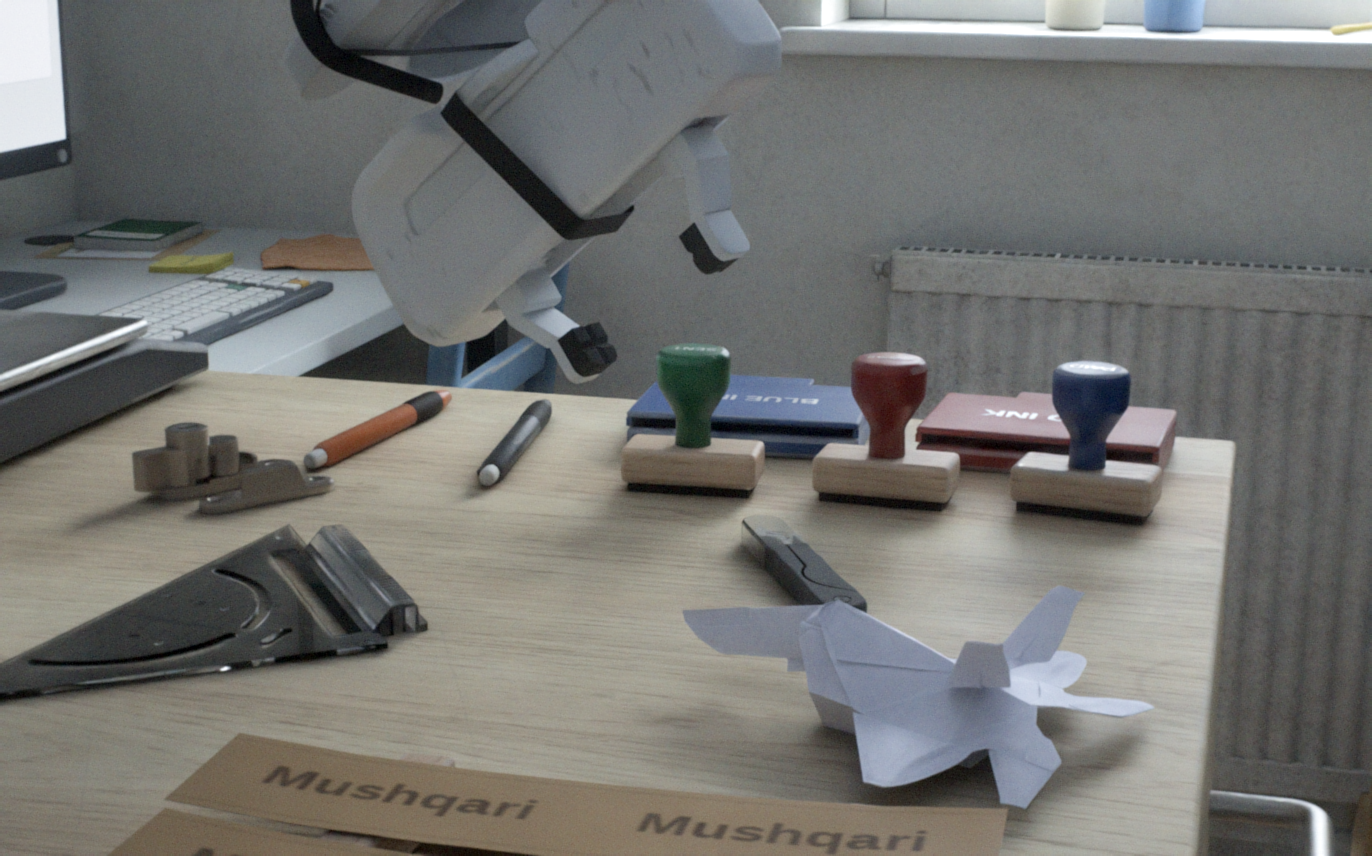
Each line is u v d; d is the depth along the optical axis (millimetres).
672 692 715
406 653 750
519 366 2371
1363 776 2439
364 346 2721
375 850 558
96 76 2732
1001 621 786
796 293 2559
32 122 2334
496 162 829
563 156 821
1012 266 2409
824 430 1006
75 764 654
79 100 2746
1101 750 670
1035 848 601
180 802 578
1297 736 2454
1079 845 603
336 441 992
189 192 2735
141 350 1080
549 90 822
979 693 664
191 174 2729
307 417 1079
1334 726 2441
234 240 2610
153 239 2520
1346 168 2364
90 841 602
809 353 2572
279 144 2688
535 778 604
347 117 2656
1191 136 2399
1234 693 2457
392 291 881
